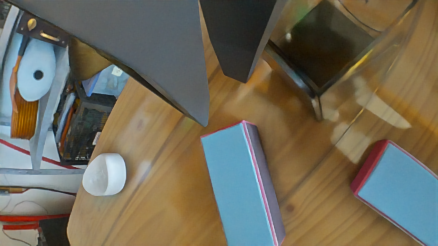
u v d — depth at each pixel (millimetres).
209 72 194
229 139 145
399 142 110
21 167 956
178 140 203
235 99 177
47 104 596
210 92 190
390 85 116
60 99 913
